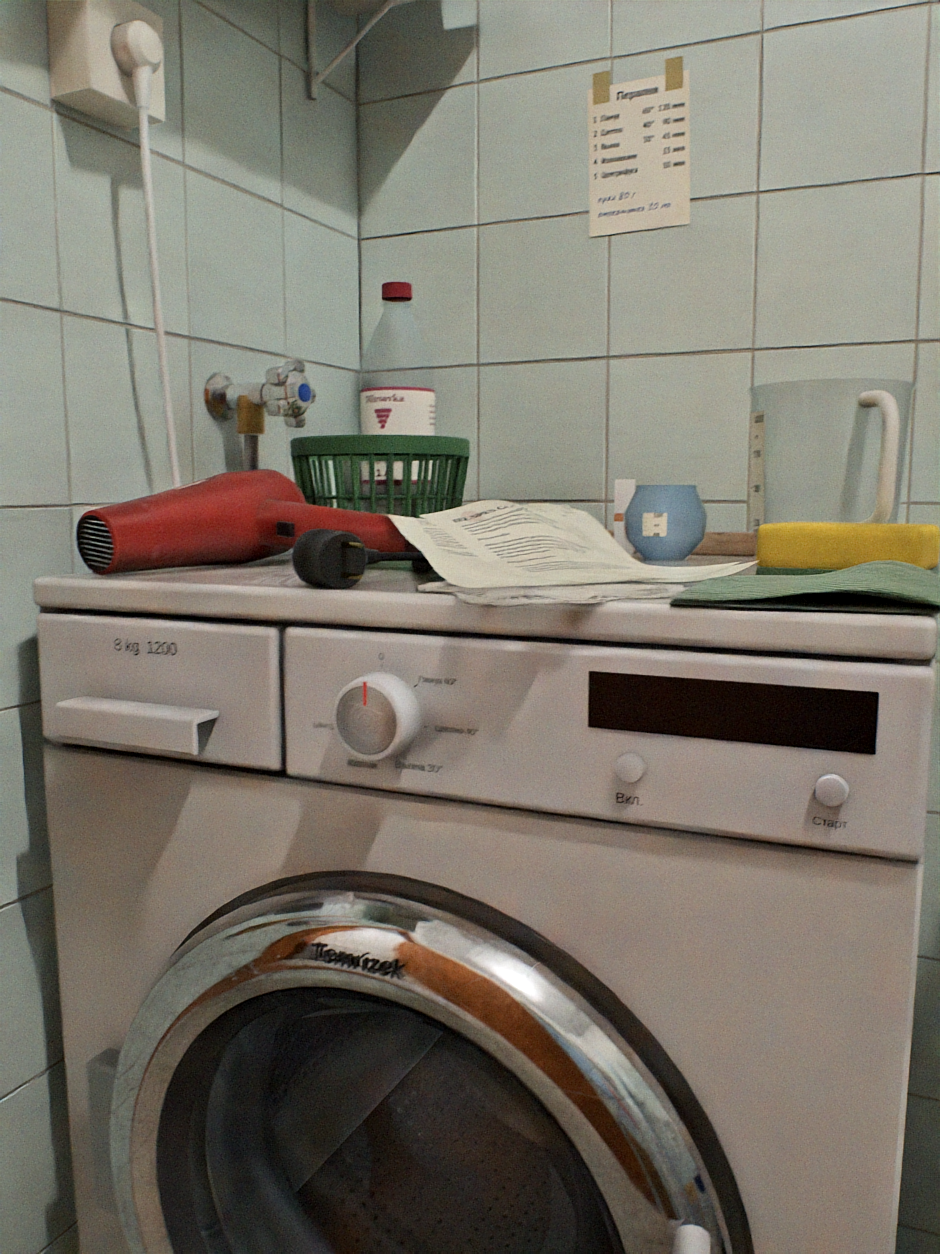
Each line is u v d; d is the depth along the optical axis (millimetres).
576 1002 565
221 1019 656
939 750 974
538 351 1093
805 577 627
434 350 1143
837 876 519
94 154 800
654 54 1004
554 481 1103
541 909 592
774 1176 553
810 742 512
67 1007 772
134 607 692
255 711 656
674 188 1011
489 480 1135
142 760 710
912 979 511
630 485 968
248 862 679
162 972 682
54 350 776
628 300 1046
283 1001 646
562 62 1043
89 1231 795
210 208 930
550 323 1083
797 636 511
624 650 550
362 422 1085
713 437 1027
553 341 1084
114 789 722
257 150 987
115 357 834
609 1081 544
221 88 933
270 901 644
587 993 578
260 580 697
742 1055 552
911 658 492
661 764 547
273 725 652
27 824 778
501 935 592
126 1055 689
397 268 1150
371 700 594
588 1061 547
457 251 1117
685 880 553
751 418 833
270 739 654
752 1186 559
